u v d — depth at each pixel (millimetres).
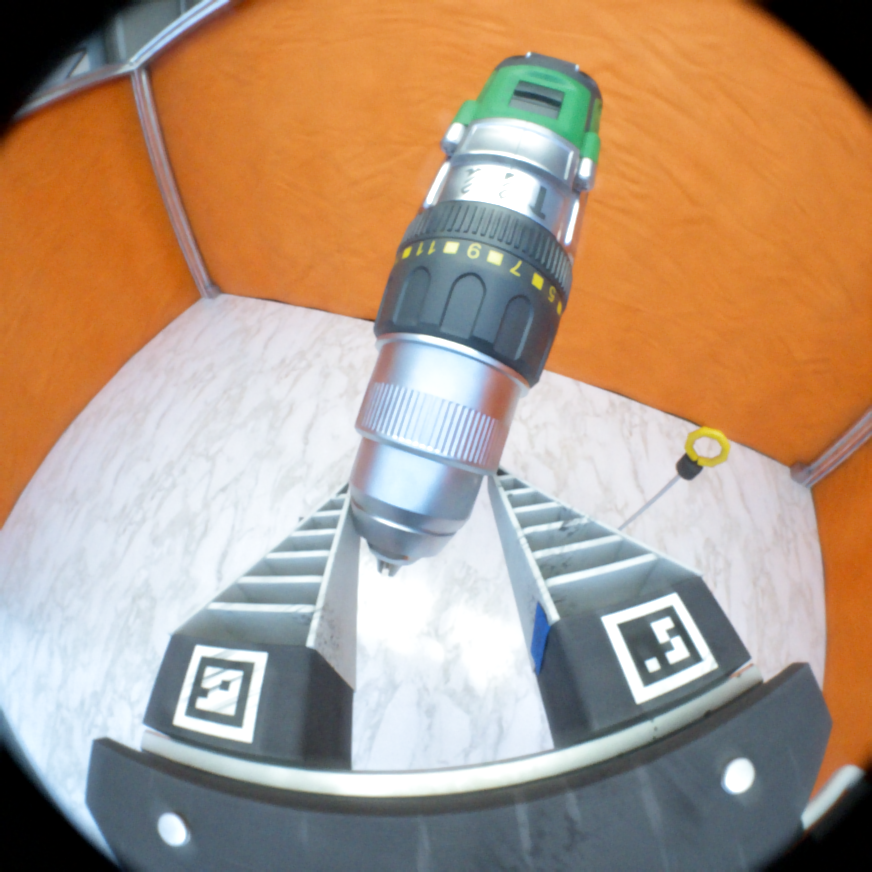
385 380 85
